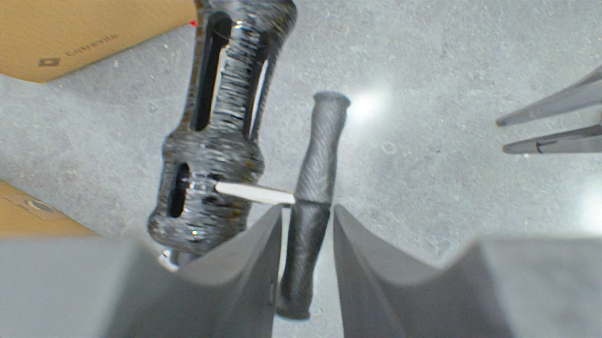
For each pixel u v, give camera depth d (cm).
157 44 39.7
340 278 12.4
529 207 38.6
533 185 38.6
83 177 40.4
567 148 12.3
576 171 38.4
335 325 39.7
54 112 40.4
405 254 8.6
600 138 11.5
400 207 39.2
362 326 8.5
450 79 38.6
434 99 38.7
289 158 39.5
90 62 39.1
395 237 39.3
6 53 32.2
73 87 40.2
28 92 40.4
